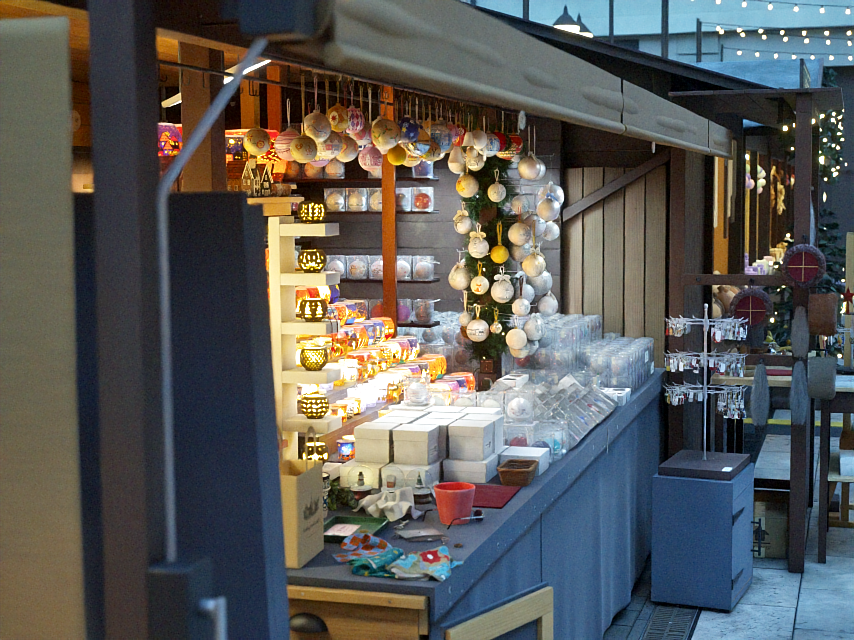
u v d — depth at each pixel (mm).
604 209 6880
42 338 1642
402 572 3140
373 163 4465
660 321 6844
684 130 4771
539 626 3358
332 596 3103
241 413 2125
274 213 5703
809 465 7690
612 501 5409
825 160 15374
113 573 1662
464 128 5445
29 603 1682
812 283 6162
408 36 1848
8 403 1667
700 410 7732
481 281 5837
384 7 1743
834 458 6969
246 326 2094
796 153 6228
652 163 6753
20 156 1628
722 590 5780
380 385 5059
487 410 4479
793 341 6259
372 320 5764
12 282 1649
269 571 2179
